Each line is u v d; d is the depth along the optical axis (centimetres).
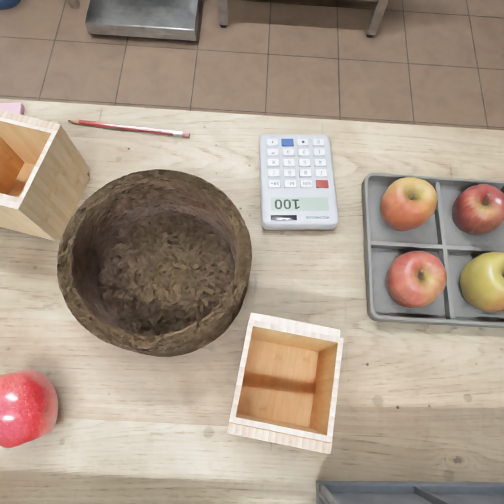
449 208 56.2
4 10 177.2
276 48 175.6
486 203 52.2
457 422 47.5
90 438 45.6
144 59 171.1
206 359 48.8
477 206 51.3
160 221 52.4
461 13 186.2
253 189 56.6
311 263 53.3
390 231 54.8
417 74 173.6
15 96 162.8
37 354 48.3
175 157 57.8
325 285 52.4
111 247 50.9
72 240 42.7
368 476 45.3
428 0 188.2
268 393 46.9
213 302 49.1
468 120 166.7
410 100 169.0
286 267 53.0
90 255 47.1
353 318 51.1
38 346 48.6
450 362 49.7
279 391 47.1
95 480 44.2
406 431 47.0
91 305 43.5
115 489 44.0
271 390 47.1
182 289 49.5
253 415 46.1
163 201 50.2
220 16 172.4
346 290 52.2
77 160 52.0
